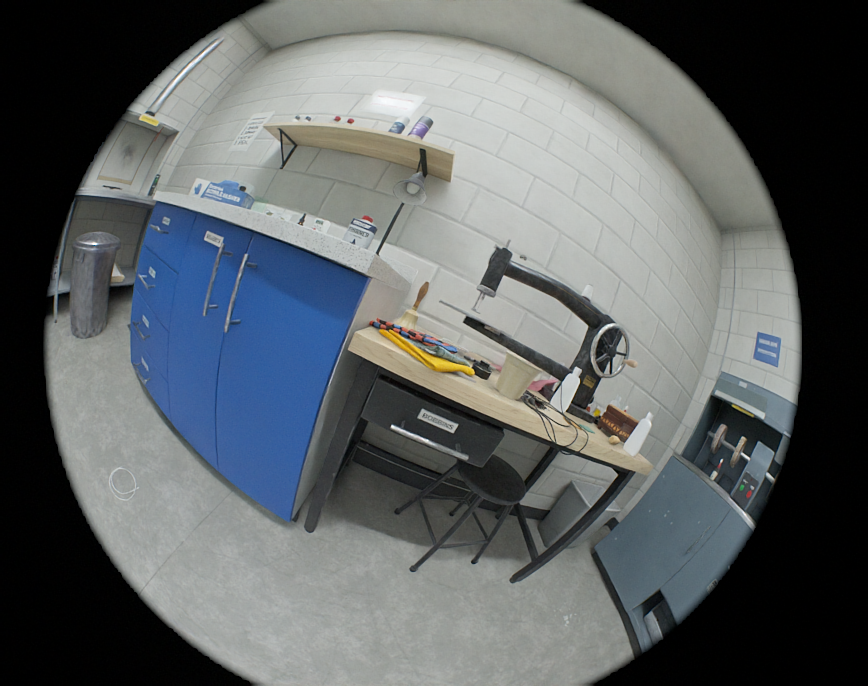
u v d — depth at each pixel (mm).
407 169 851
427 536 810
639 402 963
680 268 806
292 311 409
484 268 911
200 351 441
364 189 876
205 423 481
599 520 807
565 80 623
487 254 901
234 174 864
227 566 291
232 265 399
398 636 311
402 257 922
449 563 691
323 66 686
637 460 444
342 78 725
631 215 798
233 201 489
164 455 439
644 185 741
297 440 457
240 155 838
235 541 393
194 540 282
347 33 562
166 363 463
